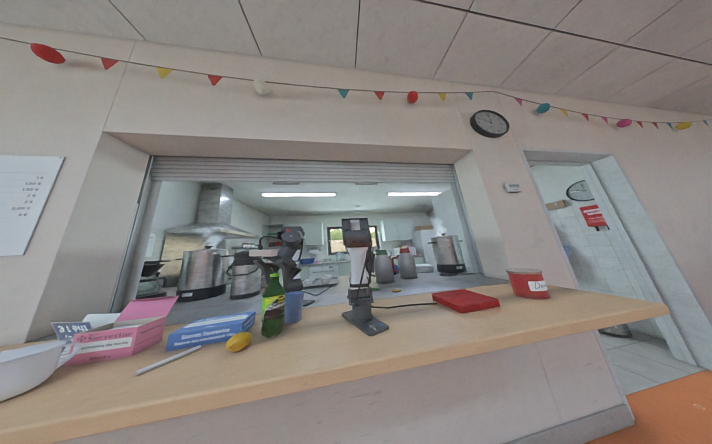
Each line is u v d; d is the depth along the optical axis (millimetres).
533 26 1005
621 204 1354
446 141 1116
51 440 252
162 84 891
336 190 2768
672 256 1167
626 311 488
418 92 1128
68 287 649
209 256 1047
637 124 1582
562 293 675
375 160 1194
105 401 288
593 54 1179
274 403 613
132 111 824
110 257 773
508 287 811
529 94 1425
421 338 417
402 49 1072
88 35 899
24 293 585
